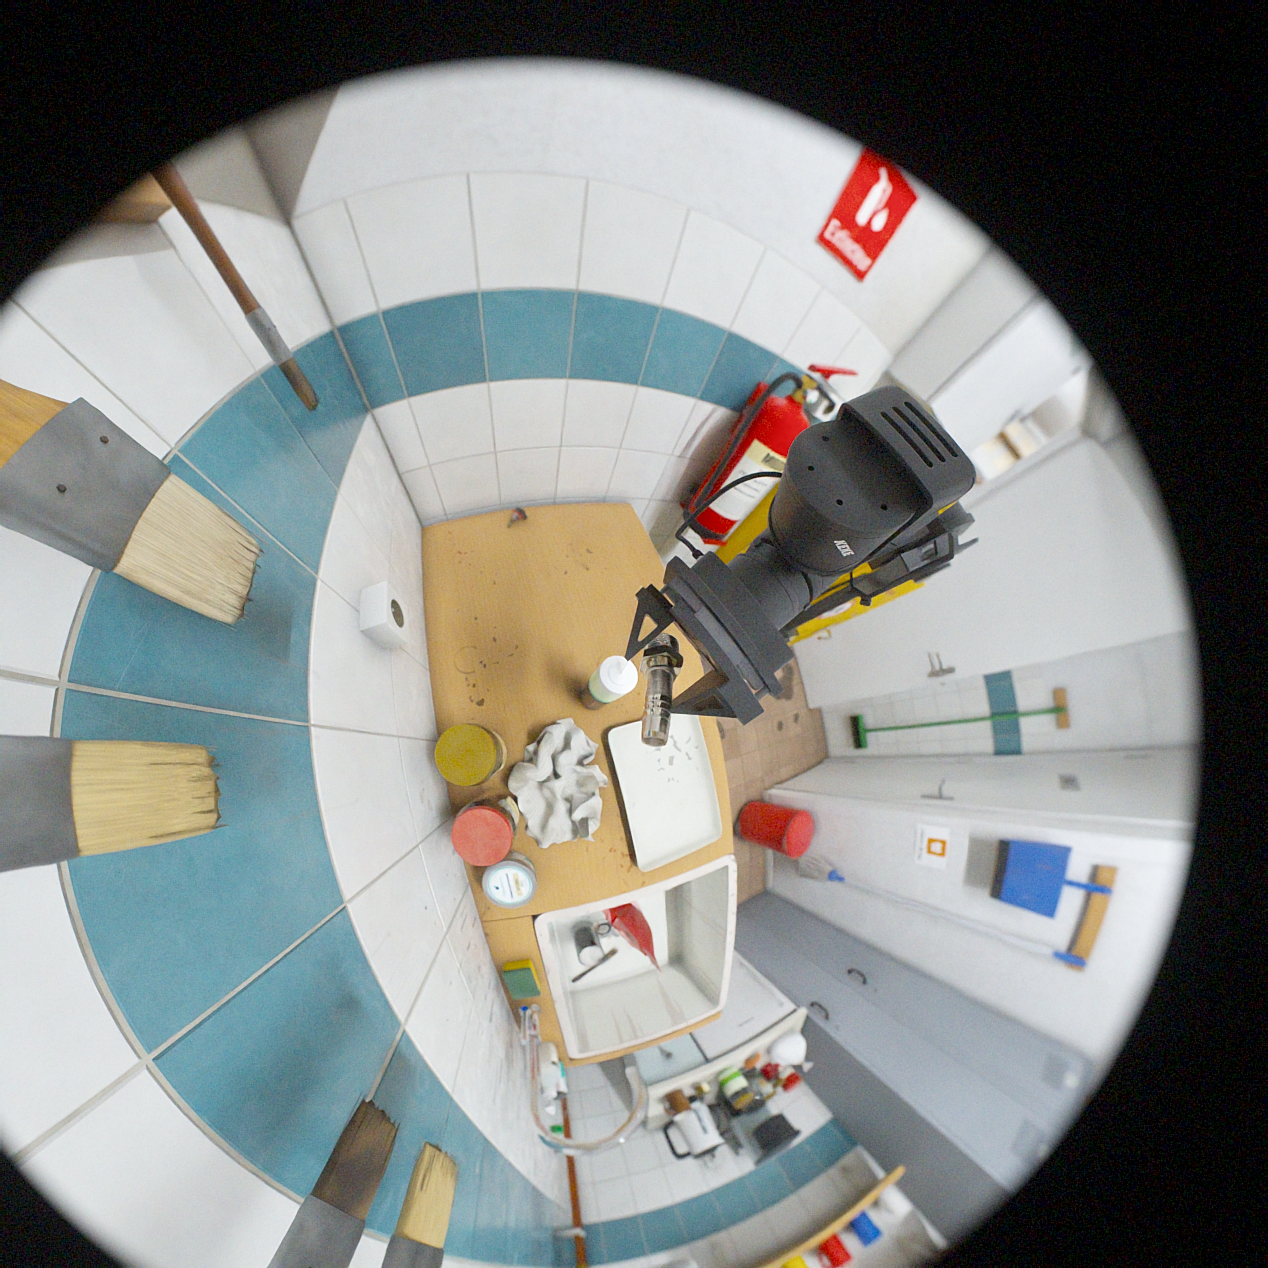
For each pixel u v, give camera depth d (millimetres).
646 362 175
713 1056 406
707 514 444
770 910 1041
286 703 136
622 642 482
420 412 247
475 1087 155
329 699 185
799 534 61
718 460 327
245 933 64
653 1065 464
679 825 443
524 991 378
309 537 153
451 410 258
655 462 403
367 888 176
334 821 163
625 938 458
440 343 137
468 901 404
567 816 434
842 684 1059
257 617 110
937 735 482
